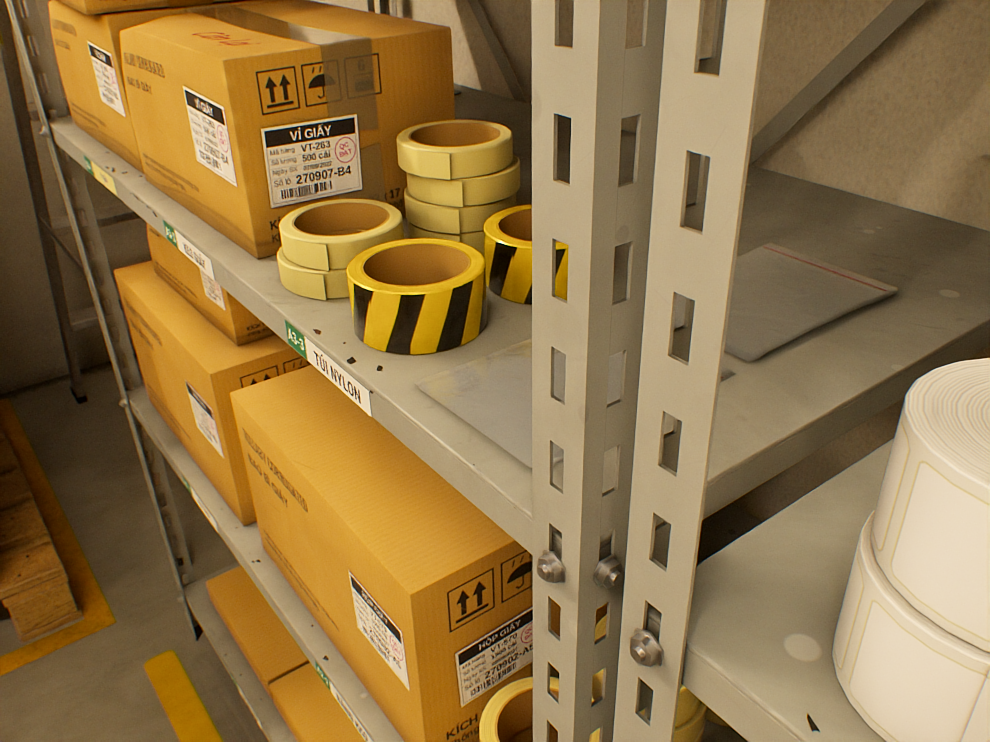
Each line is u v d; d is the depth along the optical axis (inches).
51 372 103.26
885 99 32.79
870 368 22.13
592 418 14.58
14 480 76.61
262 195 28.48
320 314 25.62
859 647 12.86
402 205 32.15
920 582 11.53
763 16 9.27
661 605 14.41
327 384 38.68
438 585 27.90
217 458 44.26
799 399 20.93
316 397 37.74
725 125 10.13
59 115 48.05
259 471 38.38
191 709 61.78
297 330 25.13
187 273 44.77
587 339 13.67
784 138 36.94
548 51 12.21
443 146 30.32
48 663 65.74
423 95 30.82
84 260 51.20
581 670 17.81
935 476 10.92
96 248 52.14
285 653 57.67
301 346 25.30
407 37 29.49
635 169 12.83
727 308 11.09
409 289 22.54
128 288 48.78
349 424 35.84
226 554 75.87
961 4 29.53
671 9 10.22
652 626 15.15
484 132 29.77
